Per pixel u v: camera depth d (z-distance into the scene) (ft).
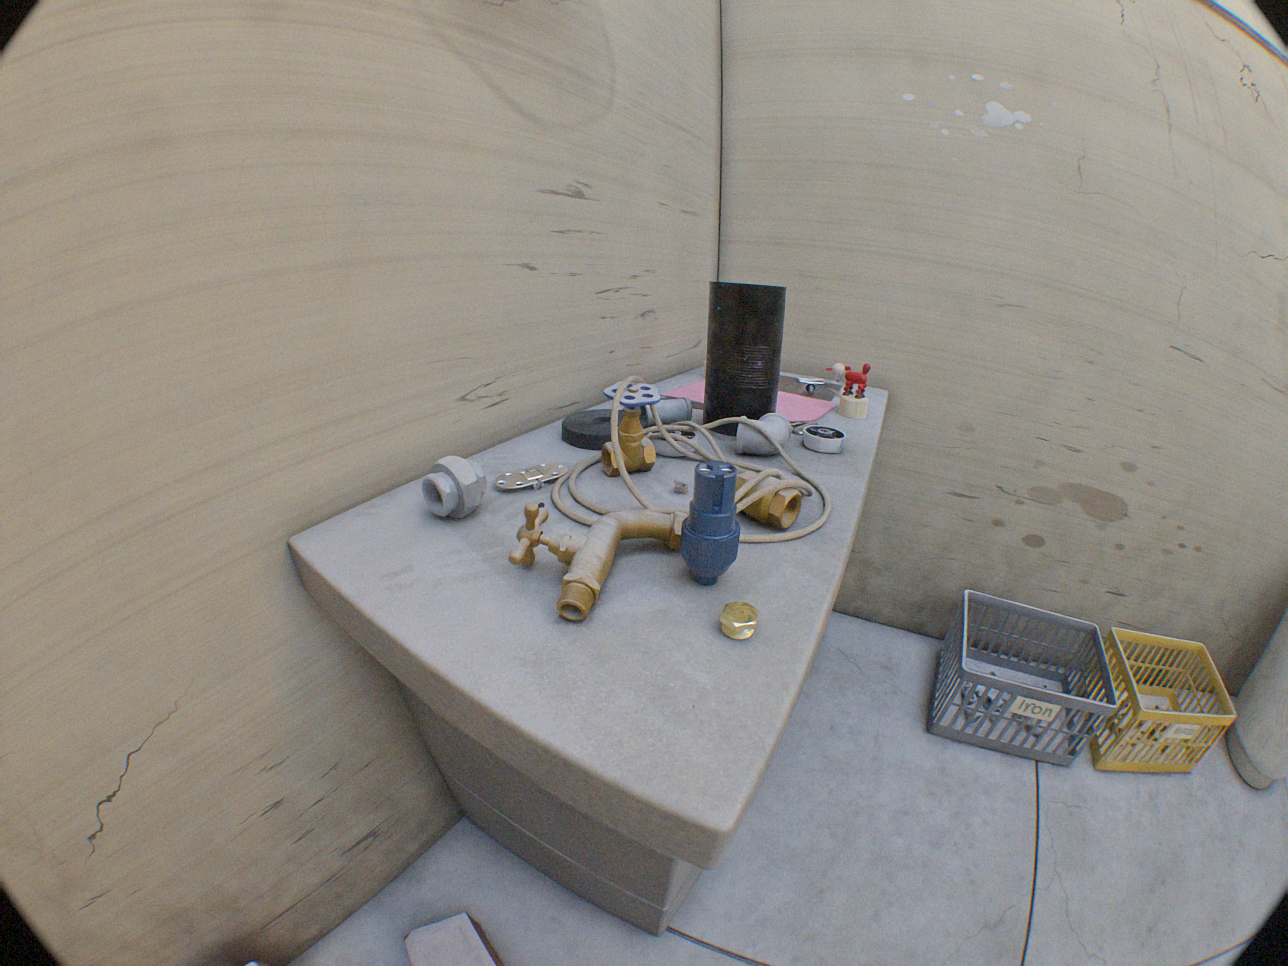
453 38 1.134
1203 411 1.727
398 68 1.030
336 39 0.801
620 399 1.473
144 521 0.754
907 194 2.577
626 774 0.623
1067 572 2.716
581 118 1.830
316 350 1.161
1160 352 1.872
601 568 1.008
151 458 0.760
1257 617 1.459
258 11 0.536
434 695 0.859
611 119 2.006
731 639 0.910
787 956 1.384
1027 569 2.912
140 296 0.638
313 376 1.173
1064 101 1.632
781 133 2.836
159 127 0.493
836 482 1.624
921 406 3.050
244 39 0.560
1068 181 1.893
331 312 1.172
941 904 1.452
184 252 0.714
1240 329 1.313
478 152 1.444
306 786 1.245
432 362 1.561
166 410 0.782
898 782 2.301
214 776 0.897
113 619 0.653
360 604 0.947
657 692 0.782
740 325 1.809
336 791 1.373
